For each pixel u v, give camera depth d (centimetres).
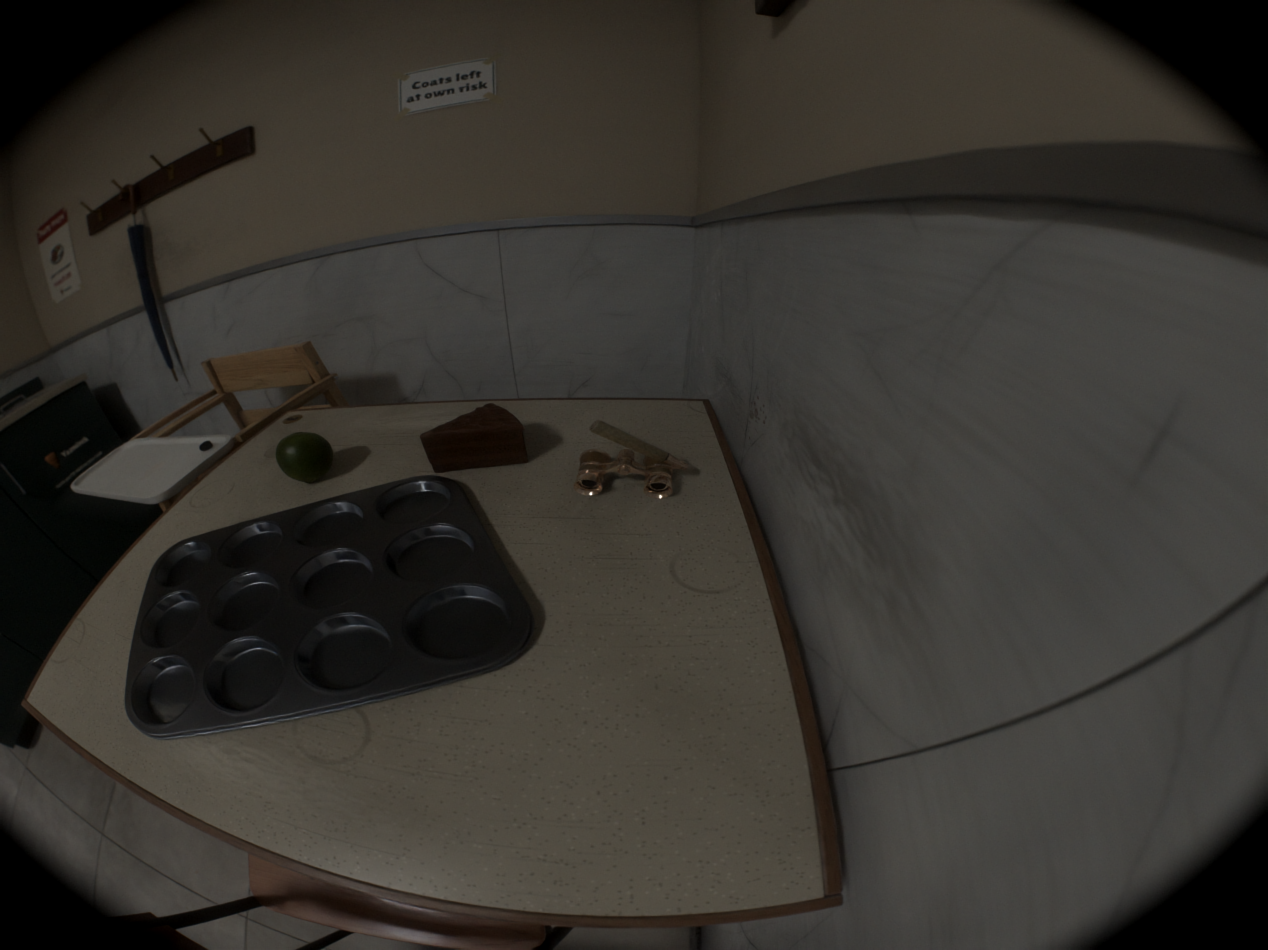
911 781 12.7
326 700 20.8
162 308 75.5
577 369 102.0
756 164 33.0
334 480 45.2
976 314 12.6
